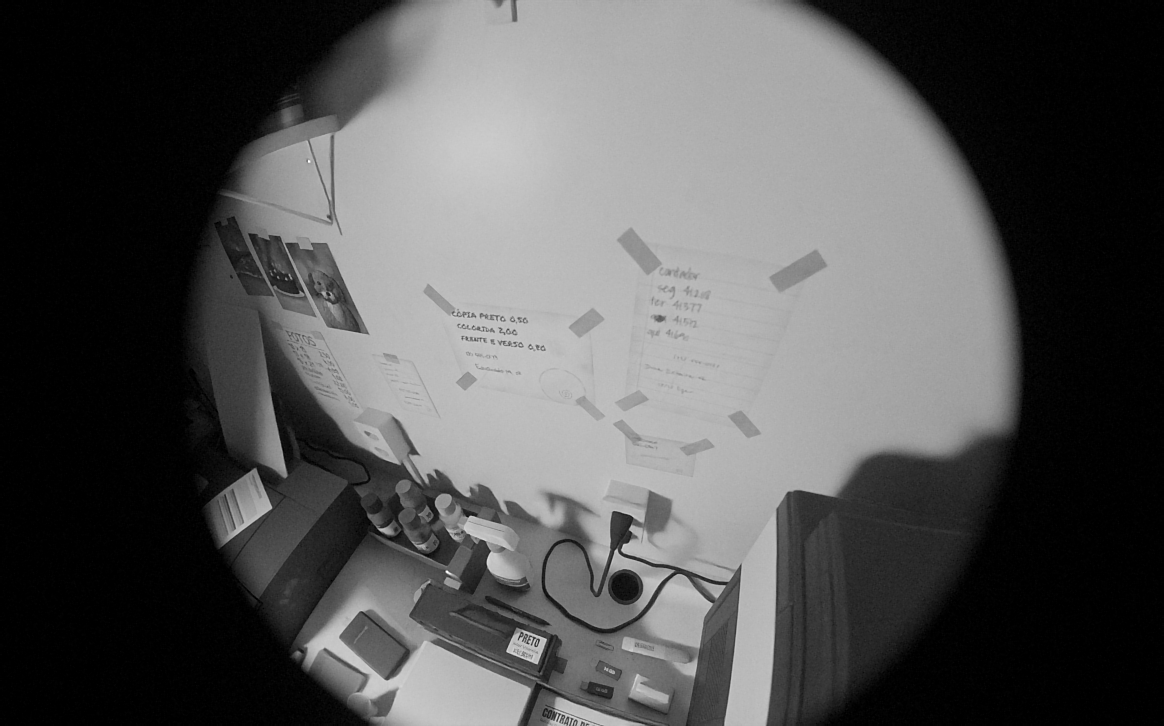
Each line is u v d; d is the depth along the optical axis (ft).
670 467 1.731
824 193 0.854
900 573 0.698
